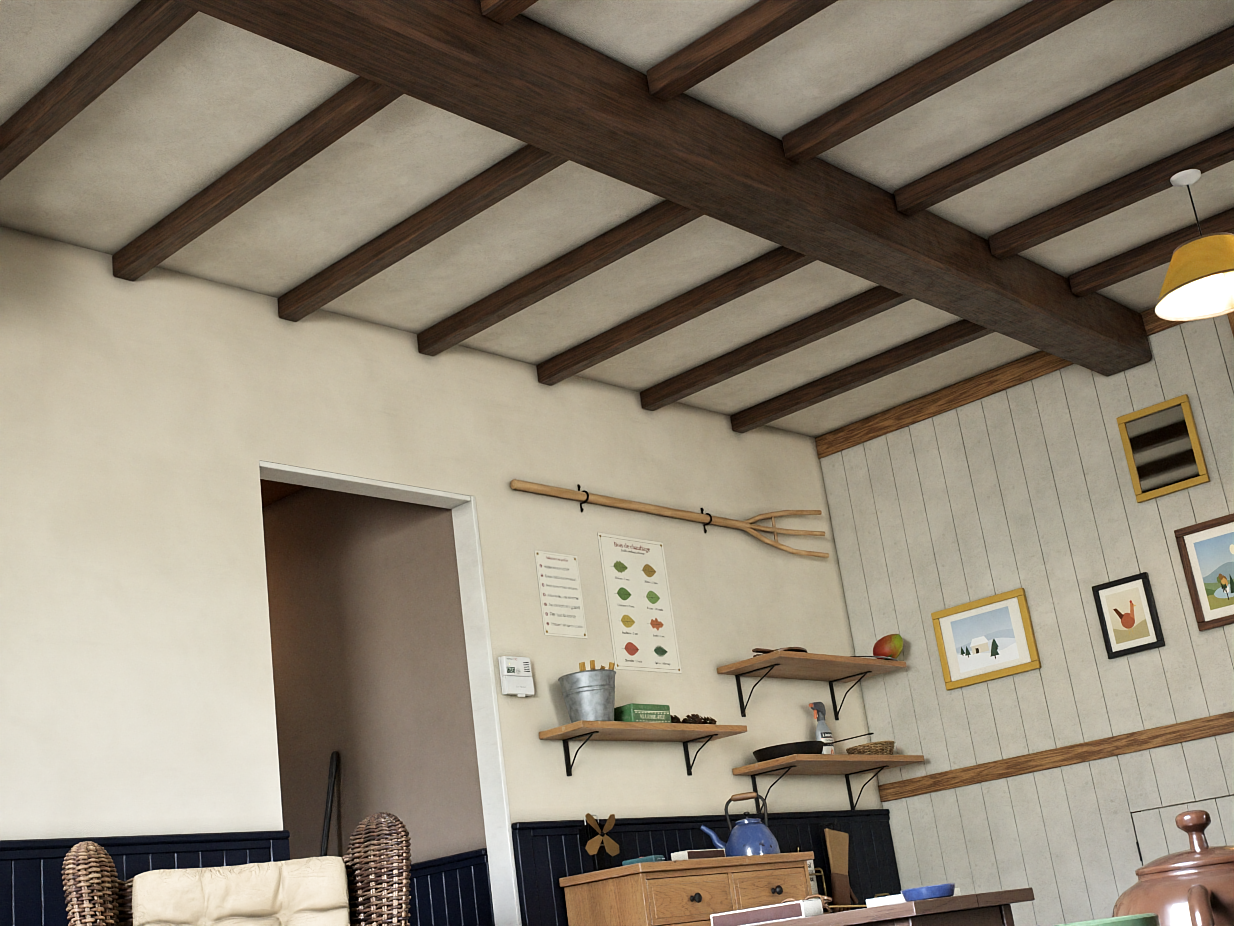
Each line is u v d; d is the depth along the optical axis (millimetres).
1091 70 4196
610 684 5160
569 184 4418
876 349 5990
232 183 4074
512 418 5503
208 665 4279
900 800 6399
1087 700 5916
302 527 5873
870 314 5455
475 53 3420
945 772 6267
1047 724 6012
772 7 3648
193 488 4420
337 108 3800
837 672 6249
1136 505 5893
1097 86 4283
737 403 6370
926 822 6304
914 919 2698
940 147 4499
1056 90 4274
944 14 3844
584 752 5257
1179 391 5842
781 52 3910
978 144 4512
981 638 6235
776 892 5157
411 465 5073
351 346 5038
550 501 5517
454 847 5070
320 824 5552
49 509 4069
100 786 3938
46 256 4297
